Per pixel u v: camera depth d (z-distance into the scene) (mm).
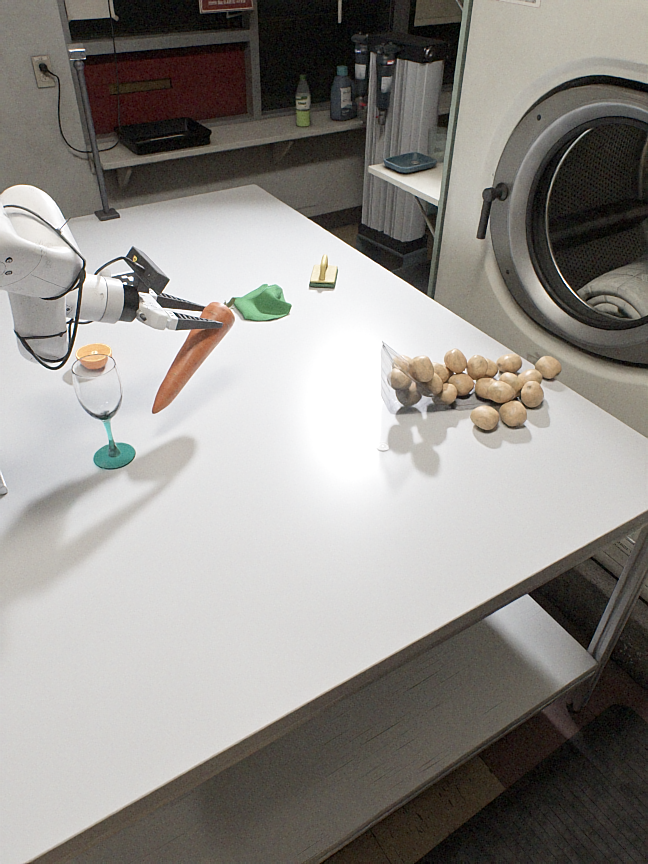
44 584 970
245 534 1049
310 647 895
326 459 1190
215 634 909
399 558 1016
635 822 1450
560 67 1388
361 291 1688
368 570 997
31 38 2684
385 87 2737
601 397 1569
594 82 1385
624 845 1414
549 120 1444
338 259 1831
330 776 1296
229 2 2957
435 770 1307
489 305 1785
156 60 3105
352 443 1225
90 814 732
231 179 3458
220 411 1294
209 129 3084
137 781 759
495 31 1490
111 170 3116
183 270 1766
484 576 992
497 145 1601
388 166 2017
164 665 872
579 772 1528
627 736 1595
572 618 1836
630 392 1496
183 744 792
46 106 2838
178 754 783
